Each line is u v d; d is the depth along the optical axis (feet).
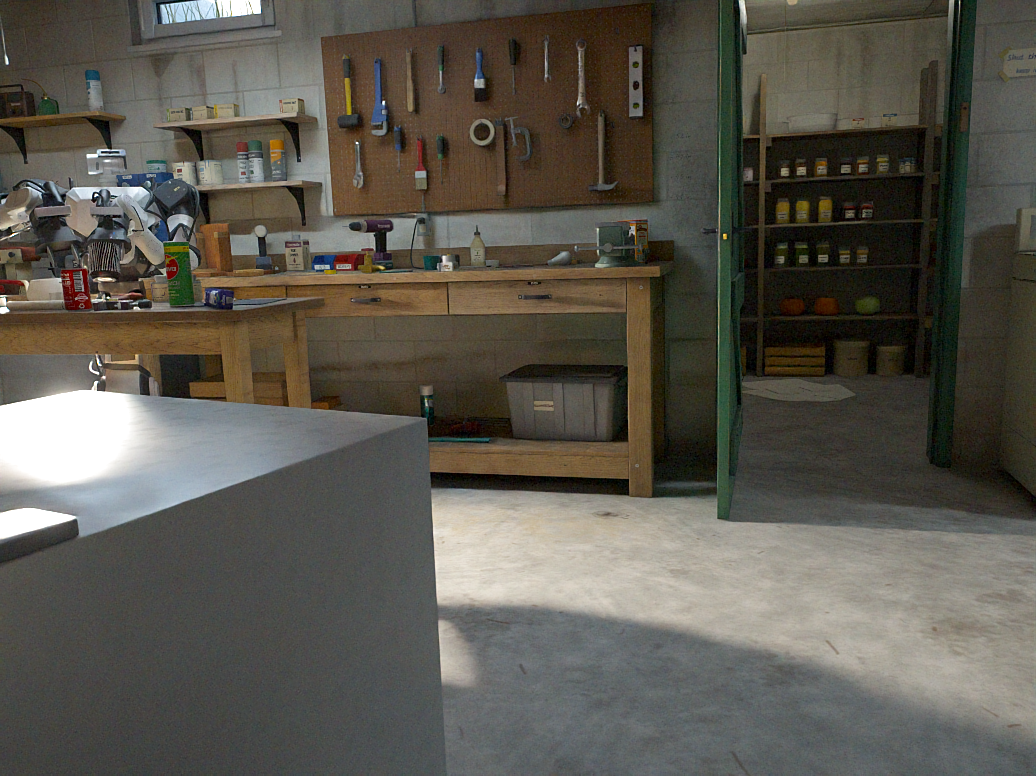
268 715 1.980
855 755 5.433
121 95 14.060
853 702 6.043
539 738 5.741
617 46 11.893
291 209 13.662
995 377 11.517
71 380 13.040
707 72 11.741
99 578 1.573
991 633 6.990
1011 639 6.877
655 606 7.725
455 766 5.466
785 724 5.802
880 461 12.270
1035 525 9.450
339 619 2.189
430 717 2.594
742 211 10.954
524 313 10.981
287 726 2.039
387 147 12.989
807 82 19.497
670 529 9.738
